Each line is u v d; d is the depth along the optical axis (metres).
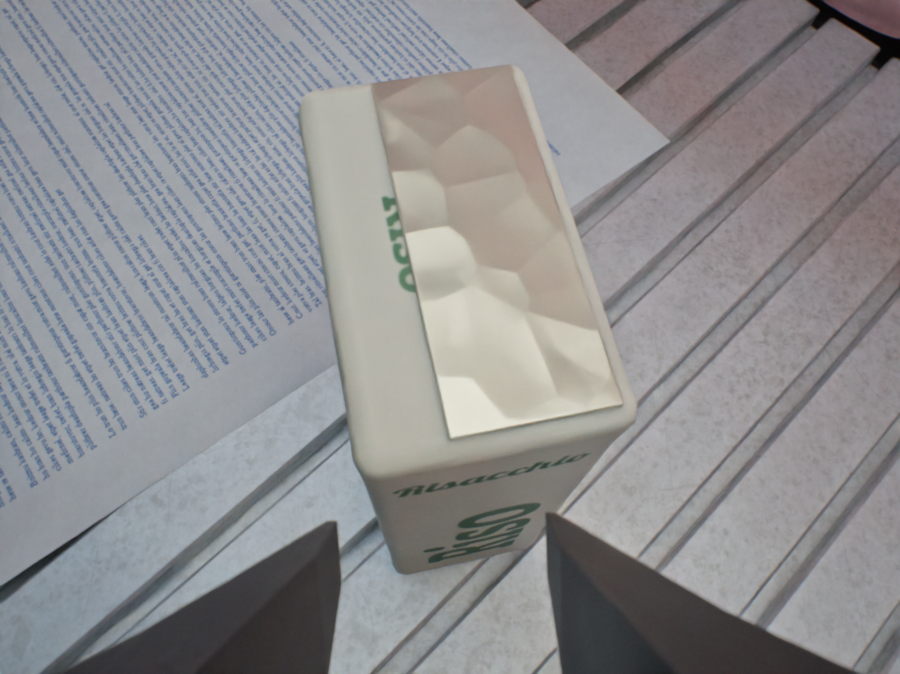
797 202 0.361
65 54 0.387
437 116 0.166
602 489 0.296
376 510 0.170
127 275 0.331
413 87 0.169
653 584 0.075
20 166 0.355
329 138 0.164
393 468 0.133
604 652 0.074
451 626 0.283
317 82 0.384
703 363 0.335
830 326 0.332
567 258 0.150
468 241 0.151
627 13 0.416
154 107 0.374
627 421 0.140
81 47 0.390
